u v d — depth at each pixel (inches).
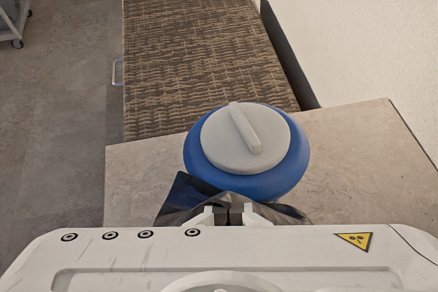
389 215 21.50
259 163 16.34
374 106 26.88
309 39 42.74
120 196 23.96
